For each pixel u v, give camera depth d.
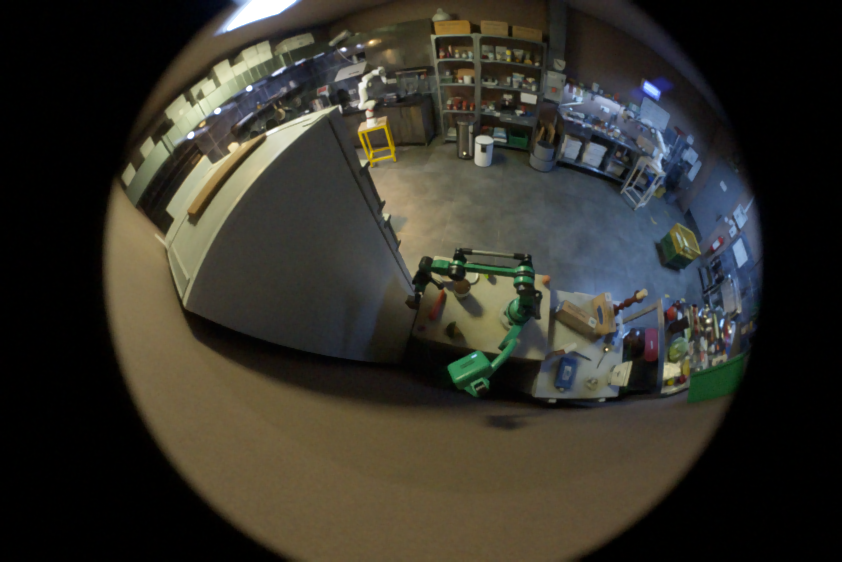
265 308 0.384
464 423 0.428
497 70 2.101
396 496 0.102
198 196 0.375
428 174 2.850
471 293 0.947
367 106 2.282
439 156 3.069
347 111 2.809
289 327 0.468
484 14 1.241
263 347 0.432
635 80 1.030
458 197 2.547
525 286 0.511
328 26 1.454
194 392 0.074
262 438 0.101
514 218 2.296
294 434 0.146
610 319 0.737
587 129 1.913
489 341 0.830
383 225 0.944
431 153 3.141
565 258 1.970
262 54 0.814
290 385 0.294
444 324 0.891
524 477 0.152
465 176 2.746
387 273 1.090
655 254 1.783
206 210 0.322
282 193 0.384
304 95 2.434
